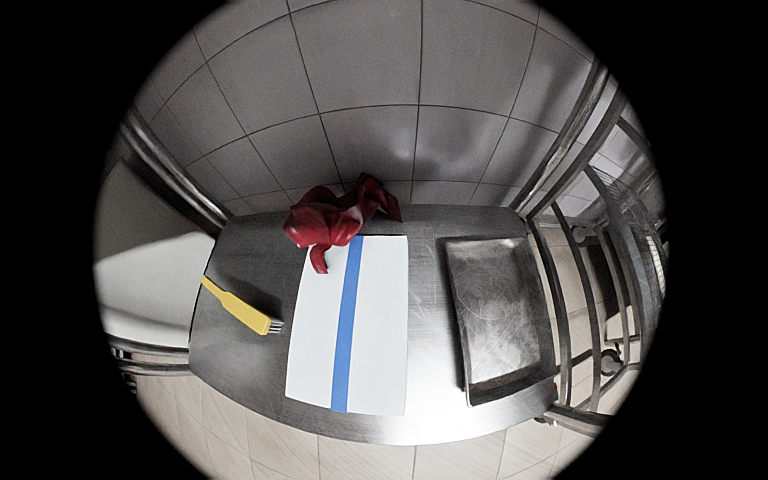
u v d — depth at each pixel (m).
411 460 0.260
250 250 0.389
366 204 0.351
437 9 0.094
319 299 0.295
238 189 0.439
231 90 0.180
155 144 0.152
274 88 0.204
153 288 0.251
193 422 0.238
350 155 0.362
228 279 0.353
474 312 0.283
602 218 0.336
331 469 0.245
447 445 0.274
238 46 0.110
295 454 0.266
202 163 0.318
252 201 0.499
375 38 0.147
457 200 0.487
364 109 0.264
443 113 0.260
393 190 0.467
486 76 0.178
